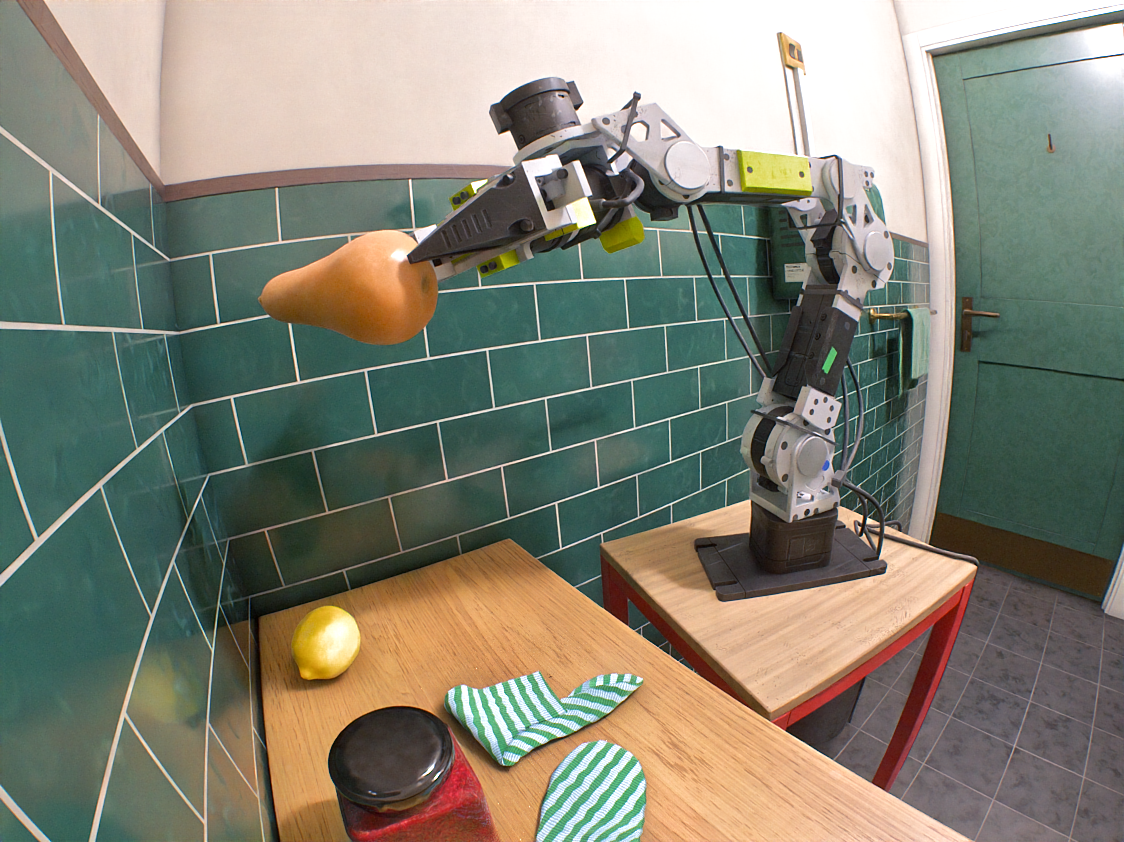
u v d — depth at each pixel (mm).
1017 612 1203
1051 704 822
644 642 405
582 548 719
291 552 486
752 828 215
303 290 246
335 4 394
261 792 233
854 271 428
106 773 94
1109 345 990
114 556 162
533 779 272
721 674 384
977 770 747
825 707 940
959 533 1584
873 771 854
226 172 385
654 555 584
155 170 328
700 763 271
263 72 377
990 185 1214
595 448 699
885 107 1152
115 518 173
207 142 366
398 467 545
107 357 196
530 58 539
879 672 1162
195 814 137
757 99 796
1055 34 821
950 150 1291
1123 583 972
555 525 683
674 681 353
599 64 596
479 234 237
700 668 421
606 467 717
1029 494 1319
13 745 61
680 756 279
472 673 382
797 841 199
